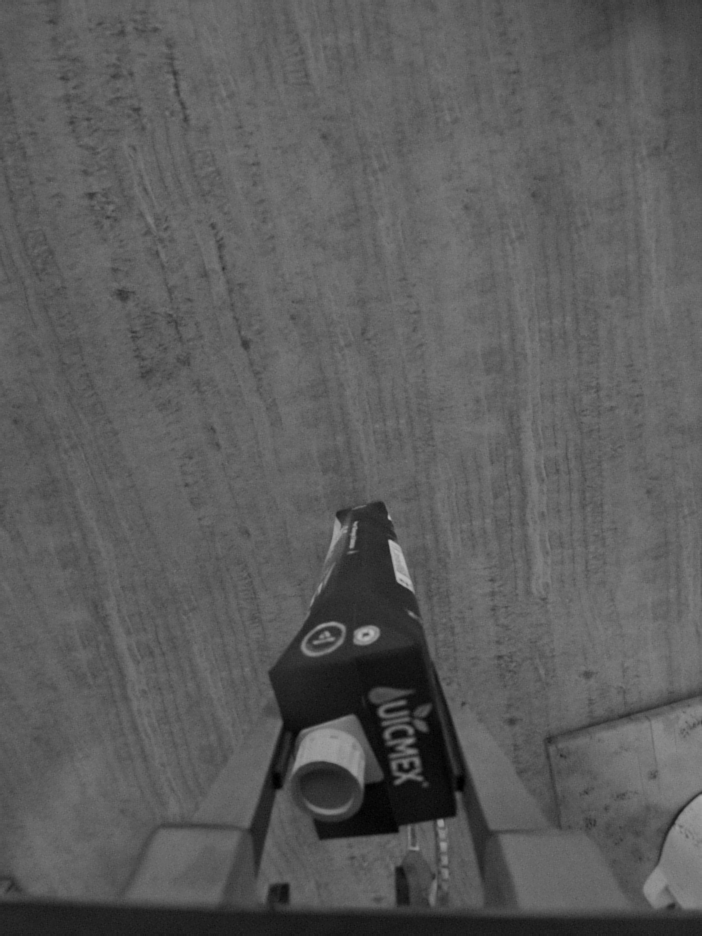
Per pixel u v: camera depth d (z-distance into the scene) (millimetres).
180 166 194
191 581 231
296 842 265
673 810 265
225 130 193
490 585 240
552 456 228
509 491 230
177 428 216
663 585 245
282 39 187
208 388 213
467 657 247
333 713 70
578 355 219
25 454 214
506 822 51
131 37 184
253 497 224
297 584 234
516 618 244
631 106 199
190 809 257
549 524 235
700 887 243
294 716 71
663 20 192
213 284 204
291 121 193
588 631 248
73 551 225
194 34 185
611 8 191
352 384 216
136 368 210
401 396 218
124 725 245
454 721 72
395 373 216
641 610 247
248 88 190
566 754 253
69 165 192
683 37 194
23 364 207
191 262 202
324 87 191
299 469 223
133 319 205
